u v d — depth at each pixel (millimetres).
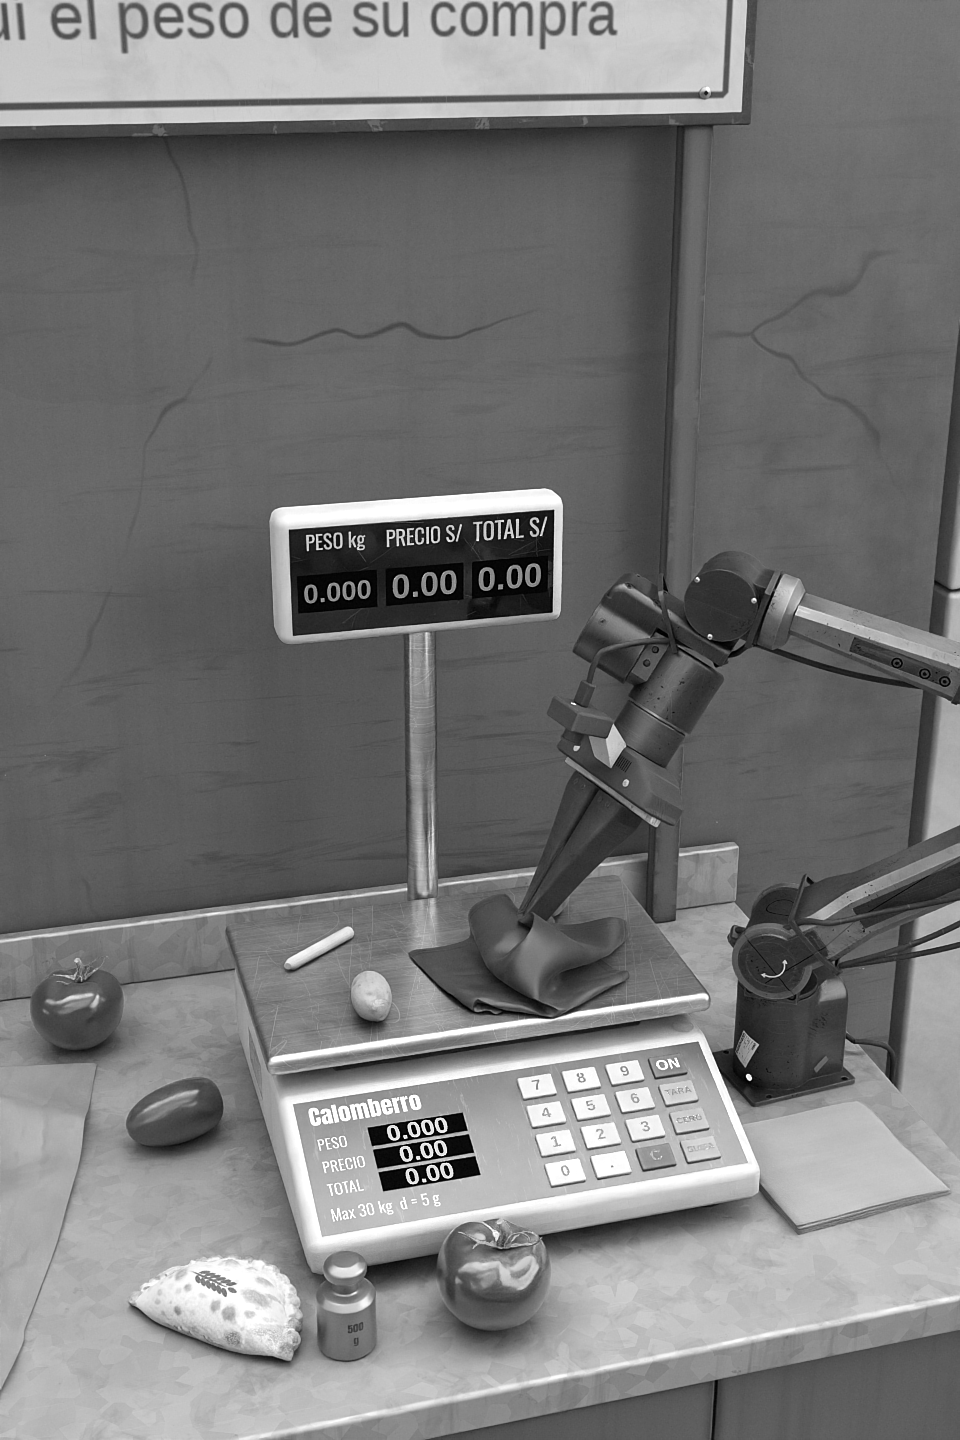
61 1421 1148
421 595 1438
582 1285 1268
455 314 1518
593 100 1439
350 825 1664
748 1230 1323
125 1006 1606
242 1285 1216
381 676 1619
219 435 1502
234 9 1344
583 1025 1375
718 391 1607
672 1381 1212
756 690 1728
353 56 1378
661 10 1428
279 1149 1338
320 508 1407
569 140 1492
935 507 1709
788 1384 1265
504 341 1538
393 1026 1355
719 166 1534
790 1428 1281
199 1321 1207
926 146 1577
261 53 1360
